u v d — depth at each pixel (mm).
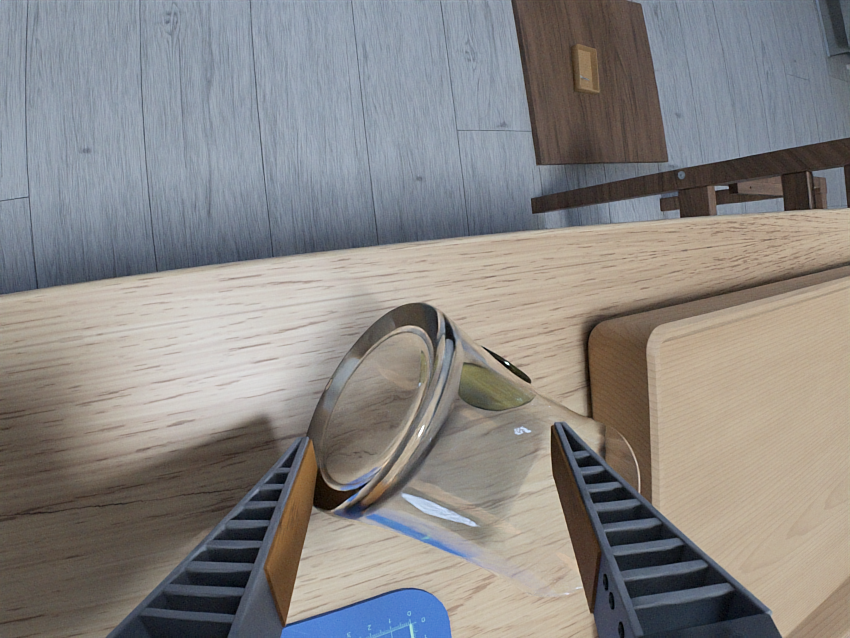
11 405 181
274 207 967
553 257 287
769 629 99
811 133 1778
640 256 316
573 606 303
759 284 373
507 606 281
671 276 328
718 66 1515
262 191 957
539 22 1190
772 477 382
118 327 199
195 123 901
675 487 328
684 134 1436
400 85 1066
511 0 1175
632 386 270
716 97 1506
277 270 226
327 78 1001
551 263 287
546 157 1202
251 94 941
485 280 269
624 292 310
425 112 1091
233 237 938
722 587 113
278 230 972
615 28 1296
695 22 1470
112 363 198
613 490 155
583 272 296
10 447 180
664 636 103
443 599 264
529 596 288
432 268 257
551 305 287
